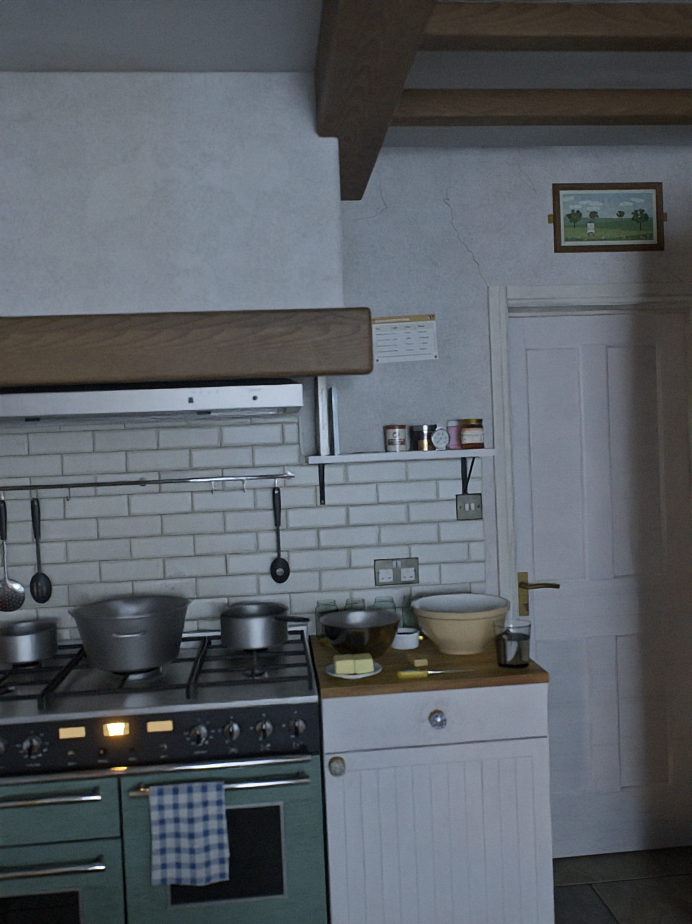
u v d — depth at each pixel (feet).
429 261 8.855
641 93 7.551
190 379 6.872
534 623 9.602
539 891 7.130
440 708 7.004
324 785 6.994
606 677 9.703
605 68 7.099
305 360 6.882
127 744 6.644
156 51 6.462
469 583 8.971
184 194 6.825
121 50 6.422
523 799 7.097
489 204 8.905
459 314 8.899
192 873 6.476
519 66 6.991
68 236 6.744
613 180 9.031
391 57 5.526
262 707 6.742
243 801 6.746
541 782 7.107
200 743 6.601
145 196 6.795
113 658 7.178
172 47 6.409
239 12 5.934
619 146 9.028
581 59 6.908
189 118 6.813
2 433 8.456
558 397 9.604
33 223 6.715
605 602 9.677
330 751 6.922
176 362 6.780
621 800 9.759
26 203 6.705
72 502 8.526
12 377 6.657
